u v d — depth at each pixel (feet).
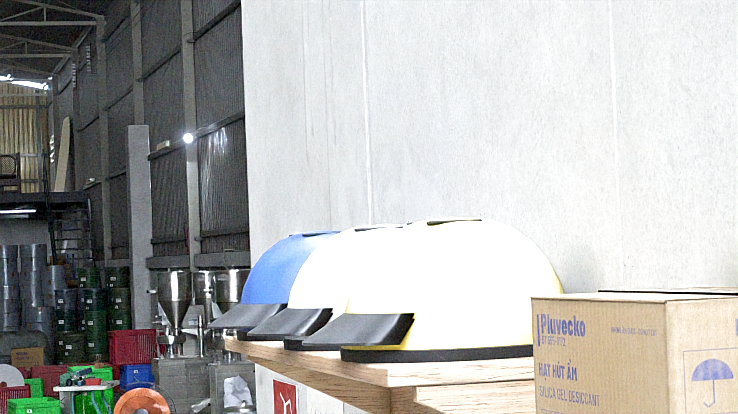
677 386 3.977
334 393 8.090
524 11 6.460
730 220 4.909
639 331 4.114
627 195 5.599
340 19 9.120
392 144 8.238
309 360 6.362
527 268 5.690
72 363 86.178
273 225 10.914
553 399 4.647
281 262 7.448
